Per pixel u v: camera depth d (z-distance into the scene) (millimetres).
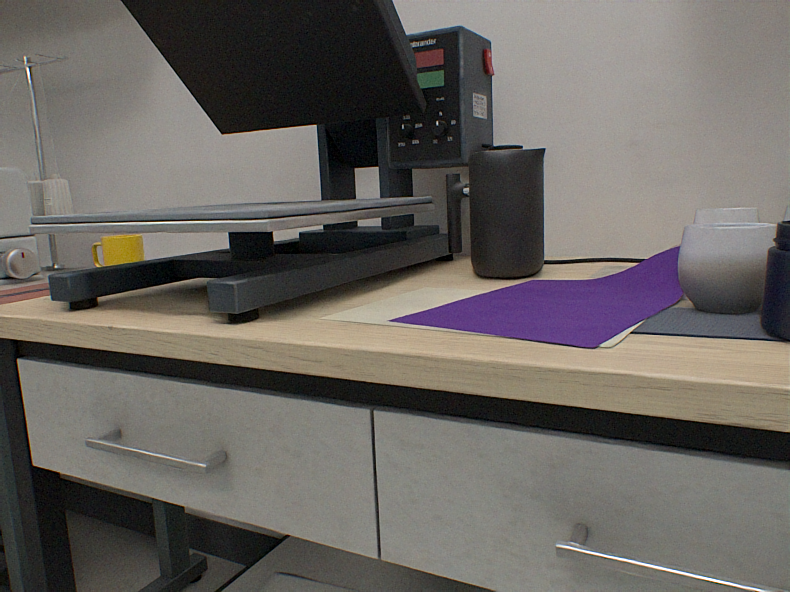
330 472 593
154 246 1580
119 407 724
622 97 1016
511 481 506
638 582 470
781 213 940
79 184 1675
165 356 641
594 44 1022
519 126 1102
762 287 561
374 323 612
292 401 600
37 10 1637
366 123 1047
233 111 1010
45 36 1640
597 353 474
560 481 486
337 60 858
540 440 488
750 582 433
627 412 432
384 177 1057
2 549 1542
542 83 1071
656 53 983
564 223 1093
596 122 1041
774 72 915
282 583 1157
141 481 728
